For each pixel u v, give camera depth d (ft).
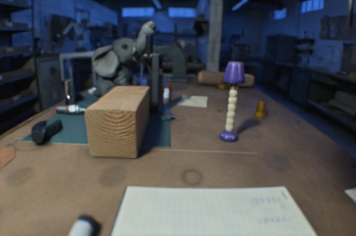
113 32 20.117
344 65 10.942
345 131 9.467
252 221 0.718
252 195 0.864
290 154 1.280
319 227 0.683
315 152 1.304
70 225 0.679
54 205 0.764
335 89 11.812
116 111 1.077
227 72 1.310
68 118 1.753
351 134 9.075
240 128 1.696
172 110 2.094
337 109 10.480
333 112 9.765
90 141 1.134
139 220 0.714
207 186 0.967
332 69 12.257
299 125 1.819
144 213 0.750
